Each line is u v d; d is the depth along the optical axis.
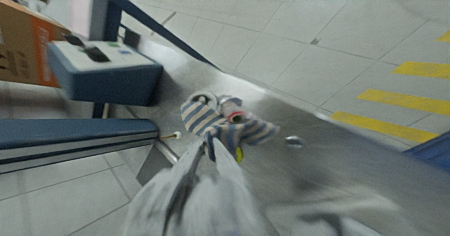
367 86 0.633
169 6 1.292
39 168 0.362
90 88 0.223
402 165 0.117
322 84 0.725
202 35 1.121
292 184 0.170
